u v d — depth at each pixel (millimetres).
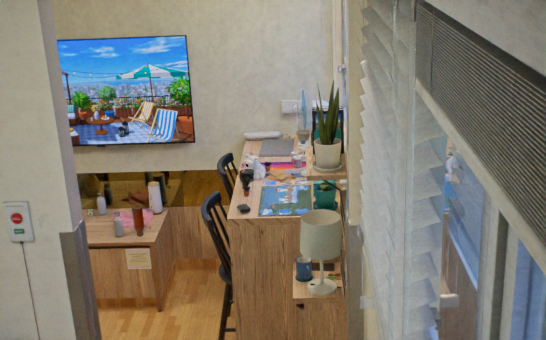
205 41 4563
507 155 495
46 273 2442
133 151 4848
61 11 4533
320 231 3071
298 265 3328
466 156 617
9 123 2256
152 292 4634
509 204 492
